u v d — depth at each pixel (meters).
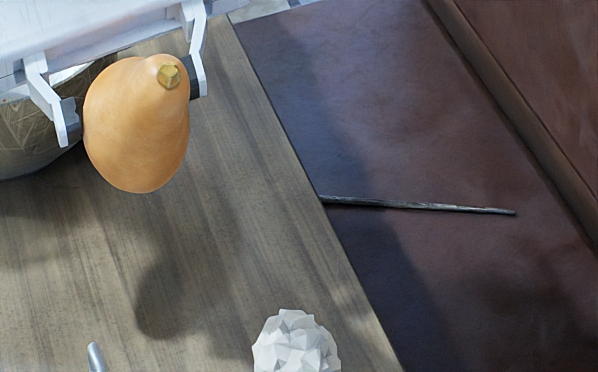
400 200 1.751
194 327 1.136
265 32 2.054
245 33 2.058
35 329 1.153
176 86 0.975
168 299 1.163
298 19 2.070
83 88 1.253
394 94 1.912
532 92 1.676
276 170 1.271
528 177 1.758
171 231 1.225
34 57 1.051
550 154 1.763
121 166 1.032
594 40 1.496
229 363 1.103
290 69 1.980
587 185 1.580
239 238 1.209
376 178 1.787
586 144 1.559
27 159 1.252
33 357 1.130
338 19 2.059
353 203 1.750
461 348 1.559
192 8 1.069
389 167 1.800
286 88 1.948
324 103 1.914
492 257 1.659
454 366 1.541
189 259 1.196
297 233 1.206
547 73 1.626
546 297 1.602
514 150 1.799
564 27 1.562
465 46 1.980
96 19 1.055
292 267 1.175
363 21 2.048
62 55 1.078
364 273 1.663
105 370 0.884
